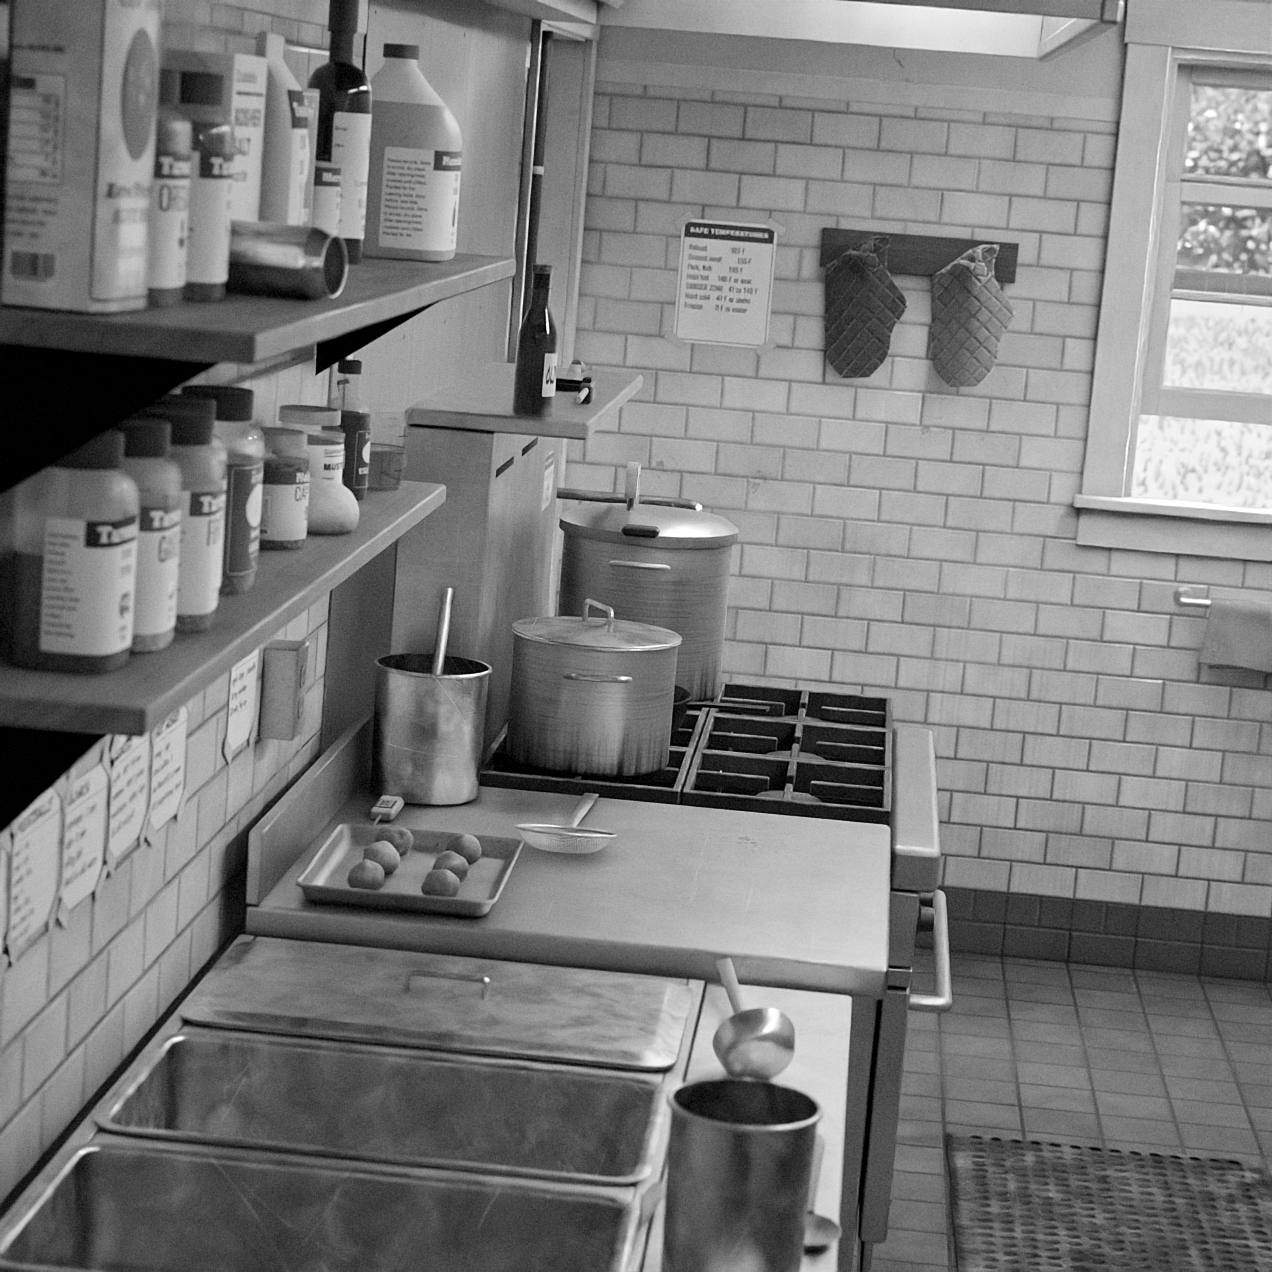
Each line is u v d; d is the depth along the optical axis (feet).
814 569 22.903
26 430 7.997
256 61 9.464
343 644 13.993
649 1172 9.369
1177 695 22.825
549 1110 10.288
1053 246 22.376
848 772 15.051
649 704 14.361
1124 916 23.127
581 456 22.915
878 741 16.013
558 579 23.079
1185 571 22.673
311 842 12.821
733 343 22.678
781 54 22.320
